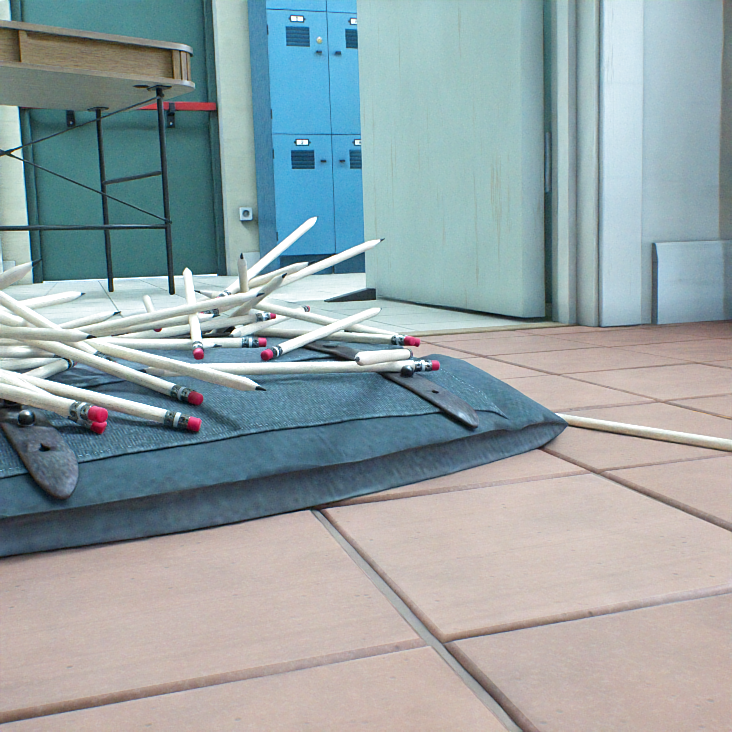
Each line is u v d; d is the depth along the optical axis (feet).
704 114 4.270
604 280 4.164
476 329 4.220
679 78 4.204
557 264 4.495
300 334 2.305
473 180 5.067
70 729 0.792
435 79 5.536
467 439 1.708
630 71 4.075
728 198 4.369
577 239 4.296
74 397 1.435
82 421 1.392
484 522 1.347
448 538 1.280
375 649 0.938
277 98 13.478
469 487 1.550
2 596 1.116
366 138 7.099
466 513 1.395
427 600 1.059
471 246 5.162
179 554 1.250
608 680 0.849
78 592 1.121
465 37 5.036
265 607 1.053
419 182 5.954
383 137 6.661
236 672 0.895
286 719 0.797
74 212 14.834
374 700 0.825
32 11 14.277
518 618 0.999
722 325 4.157
